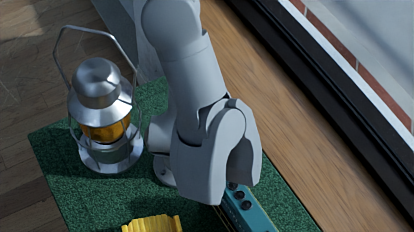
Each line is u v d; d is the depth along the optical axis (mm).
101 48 1973
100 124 865
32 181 1618
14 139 1711
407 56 2012
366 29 2092
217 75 616
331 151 1048
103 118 865
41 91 1840
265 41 1205
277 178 1007
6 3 2127
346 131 1056
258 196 983
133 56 1950
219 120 614
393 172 999
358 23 2111
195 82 601
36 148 1026
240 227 881
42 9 2103
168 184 984
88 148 915
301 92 1137
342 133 1062
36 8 2107
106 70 840
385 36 2074
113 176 997
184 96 611
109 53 1959
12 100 1811
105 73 837
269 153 1041
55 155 1018
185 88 605
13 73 1888
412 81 1932
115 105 872
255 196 983
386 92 1181
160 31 572
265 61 1187
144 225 931
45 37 2004
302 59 1170
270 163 1028
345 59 1238
